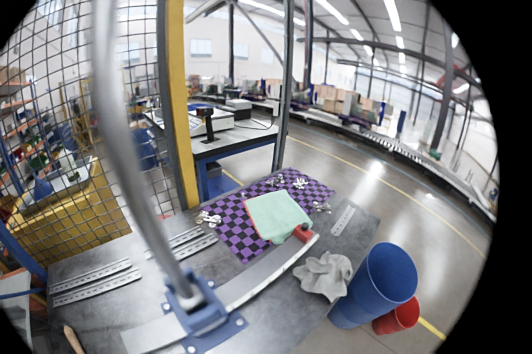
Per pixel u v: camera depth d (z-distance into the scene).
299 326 0.268
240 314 0.297
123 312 0.273
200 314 0.179
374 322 0.618
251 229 0.528
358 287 0.598
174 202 1.833
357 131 3.788
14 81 0.547
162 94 0.442
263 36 8.742
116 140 0.086
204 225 0.542
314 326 0.261
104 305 0.273
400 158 3.090
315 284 0.351
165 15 0.320
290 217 0.539
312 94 4.651
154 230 0.127
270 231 0.497
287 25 0.629
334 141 3.648
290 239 0.431
